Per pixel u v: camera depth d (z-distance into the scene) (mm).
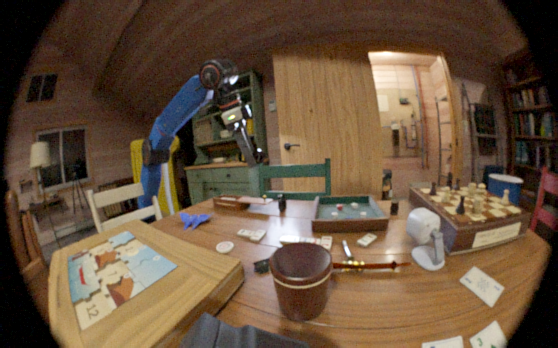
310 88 1332
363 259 270
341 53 1223
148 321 96
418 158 2245
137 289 139
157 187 690
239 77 1539
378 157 1340
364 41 1200
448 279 141
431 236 210
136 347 55
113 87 1887
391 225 371
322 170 758
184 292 159
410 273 195
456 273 141
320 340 128
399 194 2478
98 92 1665
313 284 142
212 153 2138
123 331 64
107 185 1891
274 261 189
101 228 409
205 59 1751
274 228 451
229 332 58
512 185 353
